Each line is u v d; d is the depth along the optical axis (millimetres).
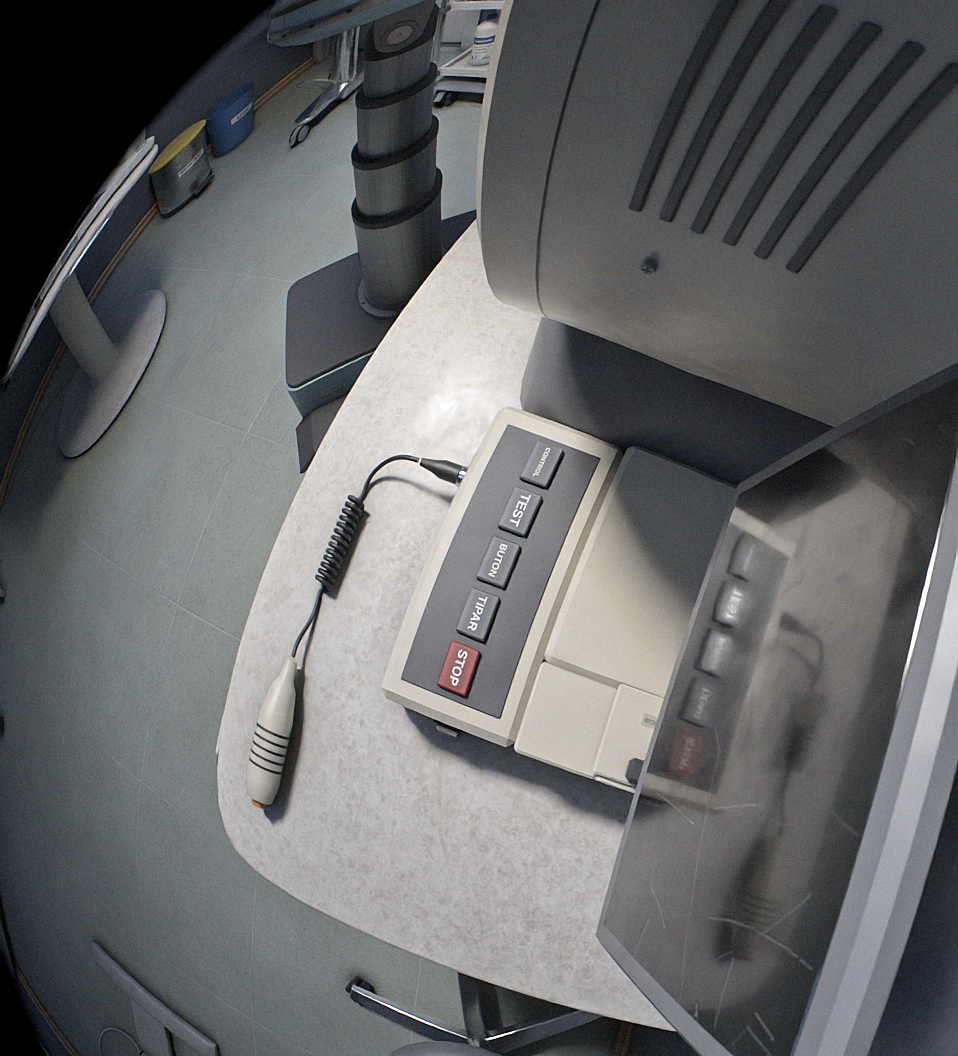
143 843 740
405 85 391
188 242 751
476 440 471
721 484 469
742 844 191
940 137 127
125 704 755
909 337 222
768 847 179
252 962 838
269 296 933
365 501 431
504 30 92
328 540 416
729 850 196
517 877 453
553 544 431
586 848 476
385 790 421
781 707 201
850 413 300
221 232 816
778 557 242
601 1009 463
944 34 89
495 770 457
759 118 132
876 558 186
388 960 981
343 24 166
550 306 264
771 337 246
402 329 446
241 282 885
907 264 184
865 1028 134
